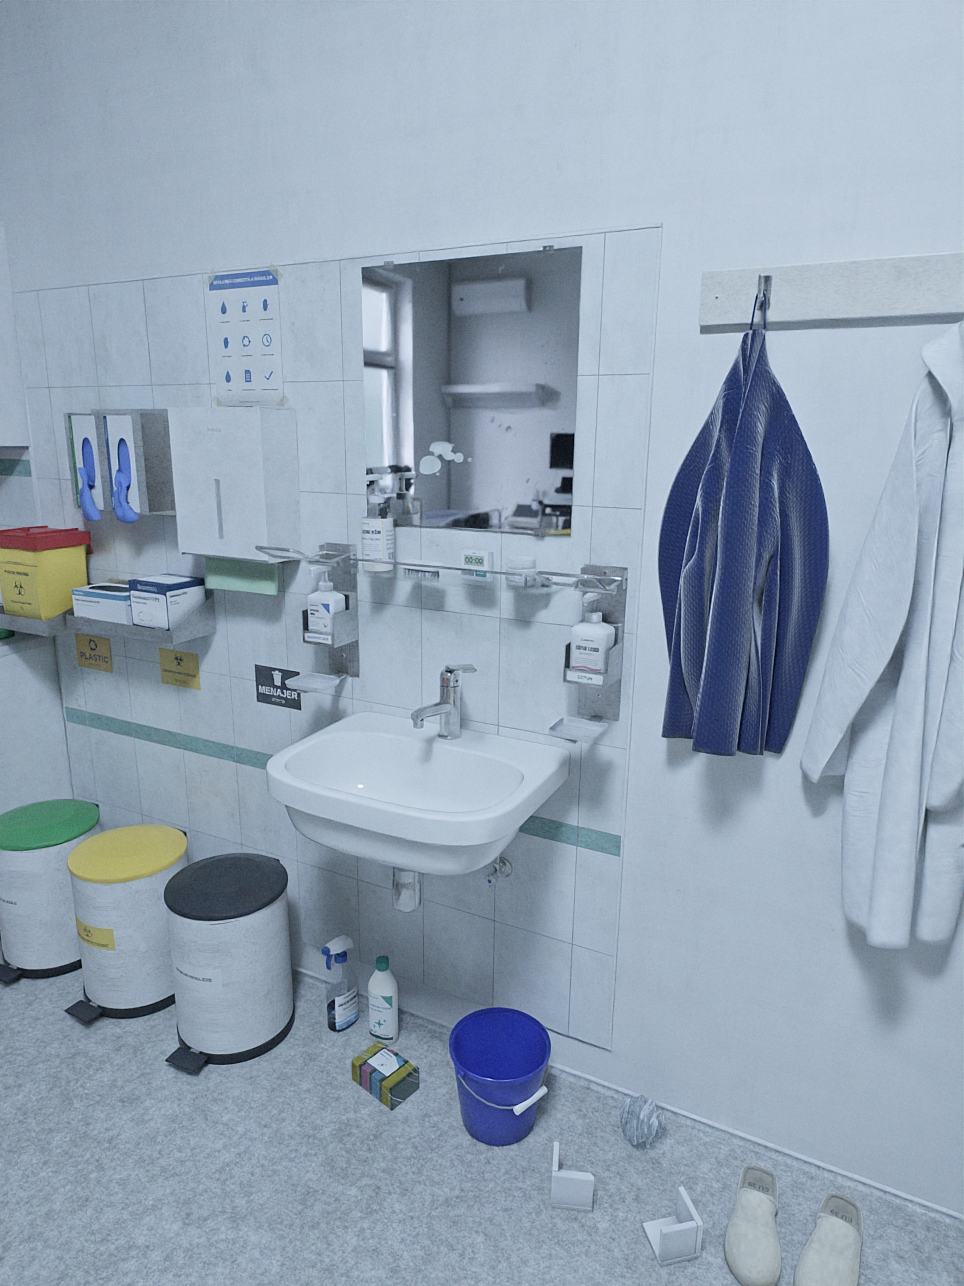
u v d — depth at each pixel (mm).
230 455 1858
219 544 1933
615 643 1636
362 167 1699
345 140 1703
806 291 1365
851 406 1388
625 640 1658
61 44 1986
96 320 2124
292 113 1745
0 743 2386
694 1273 1514
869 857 1461
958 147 1246
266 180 1810
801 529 1419
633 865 1771
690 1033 1799
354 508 1887
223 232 1893
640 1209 1638
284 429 1871
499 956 1984
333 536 1932
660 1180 1703
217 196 1878
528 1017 1892
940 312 1288
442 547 1804
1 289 2225
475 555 1695
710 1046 1784
